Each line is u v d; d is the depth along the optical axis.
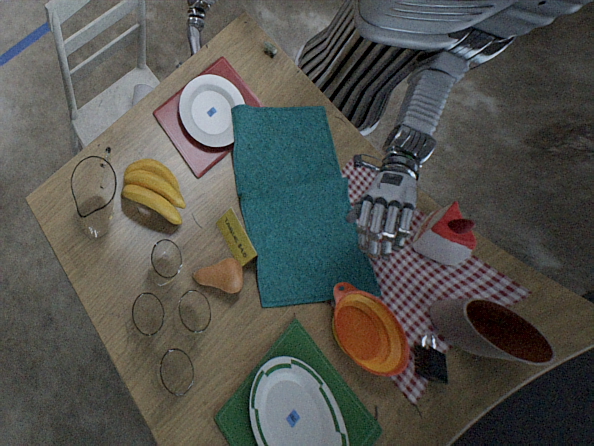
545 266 1.767
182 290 1.018
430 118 0.996
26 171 1.974
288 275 1.019
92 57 1.423
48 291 1.763
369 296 0.951
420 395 0.930
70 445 1.553
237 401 0.920
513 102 2.018
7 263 1.814
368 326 0.971
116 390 1.616
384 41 1.080
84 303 1.015
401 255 1.033
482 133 1.967
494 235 1.804
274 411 0.907
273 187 1.104
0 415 1.598
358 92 1.245
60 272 1.791
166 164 1.144
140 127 1.190
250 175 1.119
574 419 1.606
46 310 1.735
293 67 1.247
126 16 2.302
